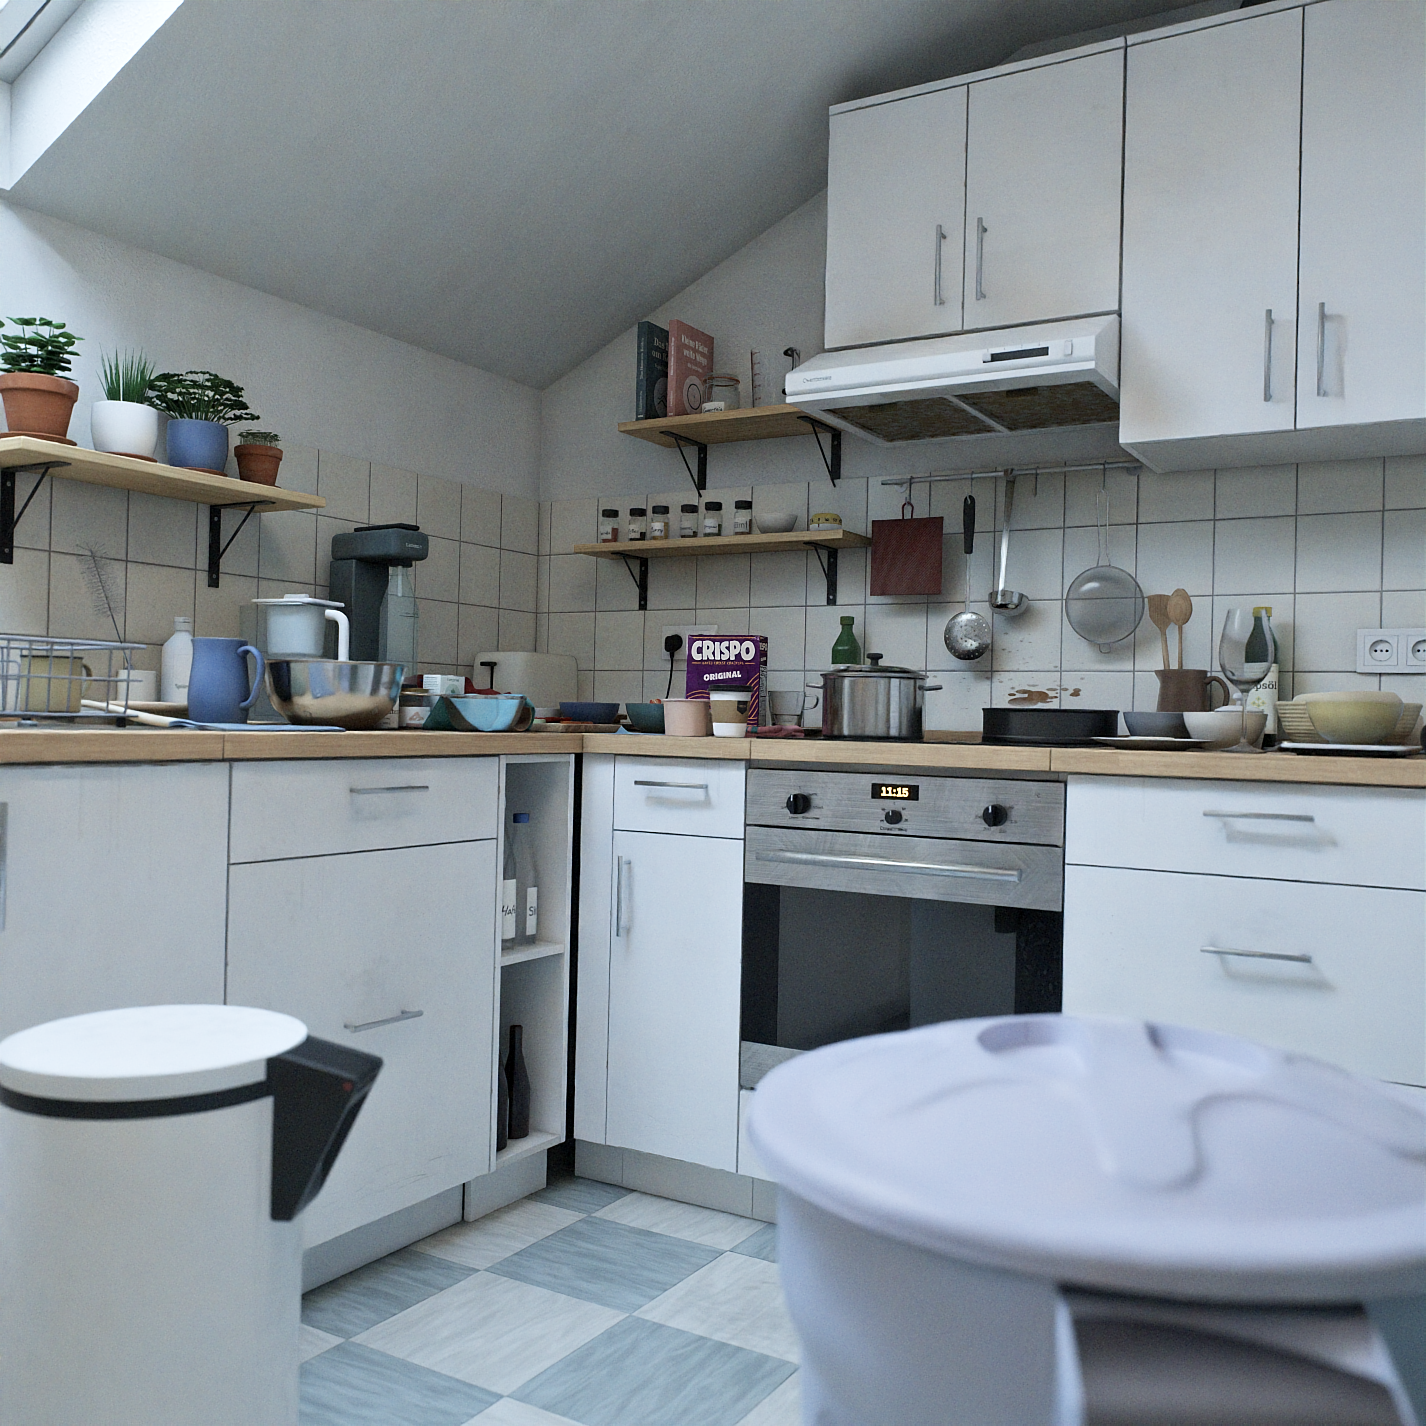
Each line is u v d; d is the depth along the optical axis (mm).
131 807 1811
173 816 1868
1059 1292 714
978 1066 909
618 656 3364
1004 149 2547
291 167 2427
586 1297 2175
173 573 2548
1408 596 2464
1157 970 2104
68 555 2363
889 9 2602
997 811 2218
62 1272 1273
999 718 2550
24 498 2292
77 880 1744
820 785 2410
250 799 1981
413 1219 2381
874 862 2288
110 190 2324
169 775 1861
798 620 3107
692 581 3257
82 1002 1753
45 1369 1276
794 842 2434
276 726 2143
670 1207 2584
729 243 3170
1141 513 2713
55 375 2343
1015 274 2531
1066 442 2800
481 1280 2231
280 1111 1369
